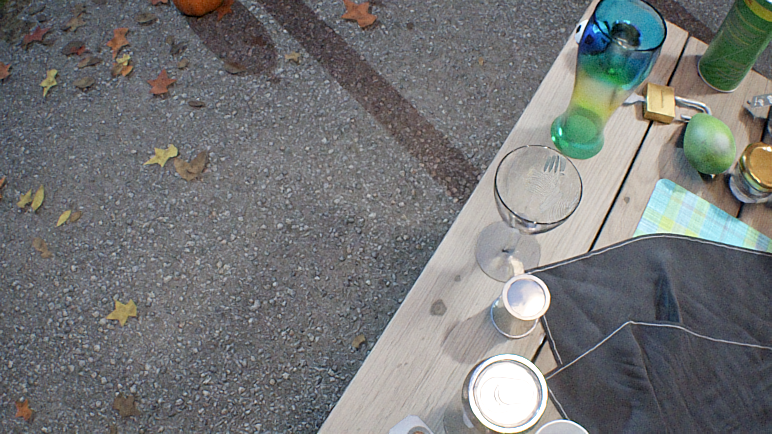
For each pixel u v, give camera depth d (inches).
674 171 29.72
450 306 26.44
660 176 29.56
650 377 24.77
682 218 28.51
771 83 32.62
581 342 25.77
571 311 26.44
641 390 24.30
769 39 28.08
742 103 31.83
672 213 28.61
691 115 31.26
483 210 28.43
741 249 27.86
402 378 25.05
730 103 31.77
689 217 28.55
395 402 24.62
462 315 26.28
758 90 32.32
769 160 27.51
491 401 18.31
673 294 25.92
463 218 28.23
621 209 28.70
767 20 26.73
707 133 27.69
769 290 26.98
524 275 24.61
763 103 30.26
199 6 71.51
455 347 25.68
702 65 32.03
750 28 27.66
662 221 28.41
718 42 30.11
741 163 27.62
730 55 29.70
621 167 29.69
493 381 18.57
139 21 73.27
